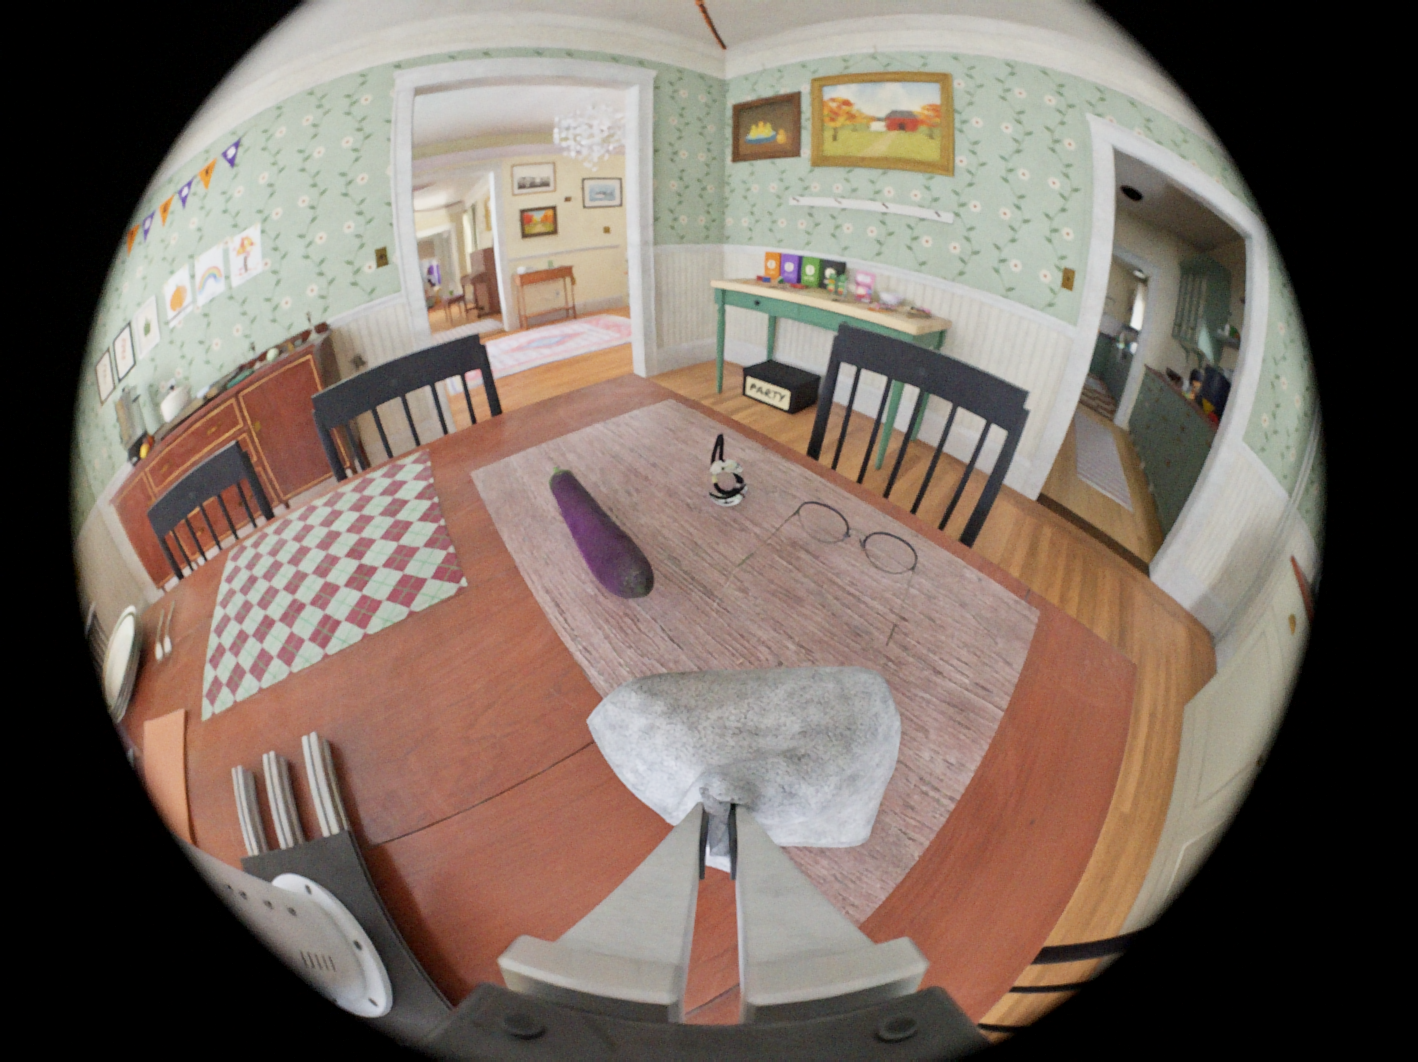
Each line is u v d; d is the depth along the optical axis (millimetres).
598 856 164
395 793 166
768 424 2256
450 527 406
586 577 356
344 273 1225
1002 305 1452
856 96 1360
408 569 347
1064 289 1142
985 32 510
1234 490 520
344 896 66
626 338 3804
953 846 146
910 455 2010
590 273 4914
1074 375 1267
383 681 240
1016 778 173
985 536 1463
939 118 1125
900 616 314
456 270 7437
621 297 5409
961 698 241
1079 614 1046
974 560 365
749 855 78
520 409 666
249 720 149
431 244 9028
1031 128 785
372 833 132
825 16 975
